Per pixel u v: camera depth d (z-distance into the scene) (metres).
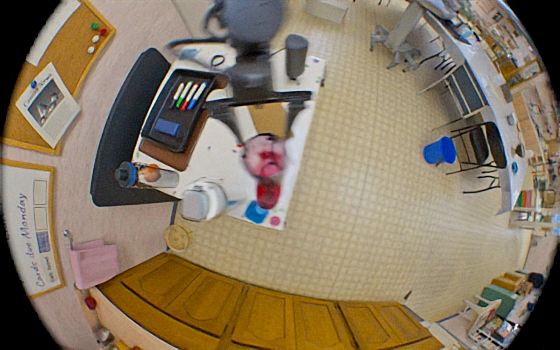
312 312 0.923
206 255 1.233
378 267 1.222
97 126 0.421
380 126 1.327
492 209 1.248
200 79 0.570
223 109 0.209
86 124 0.357
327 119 1.329
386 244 1.240
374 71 1.380
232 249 1.239
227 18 0.100
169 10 0.477
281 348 0.553
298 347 0.574
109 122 0.445
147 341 0.313
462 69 0.693
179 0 0.449
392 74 1.382
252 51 0.158
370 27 1.451
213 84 0.540
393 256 1.229
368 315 0.907
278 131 0.553
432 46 1.463
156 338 0.344
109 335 0.273
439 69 1.417
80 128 0.330
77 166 0.351
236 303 0.868
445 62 1.440
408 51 1.146
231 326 0.652
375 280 1.211
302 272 1.224
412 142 1.317
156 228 1.018
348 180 1.287
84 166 0.391
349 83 1.362
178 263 1.051
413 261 1.220
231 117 0.223
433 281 1.190
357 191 1.279
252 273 1.222
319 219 1.261
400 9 1.541
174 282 0.821
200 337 0.486
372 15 1.483
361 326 0.778
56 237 0.214
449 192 1.276
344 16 1.367
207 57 0.593
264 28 0.113
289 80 0.579
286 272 1.224
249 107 0.562
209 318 0.647
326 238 1.248
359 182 1.286
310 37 1.414
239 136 0.249
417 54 1.192
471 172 1.295
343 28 1.436
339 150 1.307
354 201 1.273
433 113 1.349
